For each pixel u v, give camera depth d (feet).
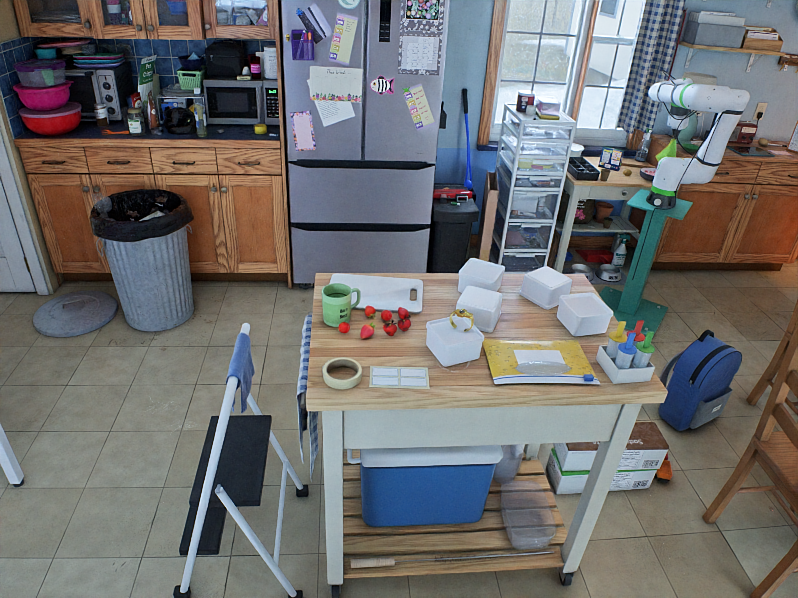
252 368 5.378
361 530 6.271
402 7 8.544
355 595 6.018
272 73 10.111
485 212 10.699
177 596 5.794
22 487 6.927
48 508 6.697
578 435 4.963
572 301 5.325
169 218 8.952
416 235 10.645
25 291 10.691
